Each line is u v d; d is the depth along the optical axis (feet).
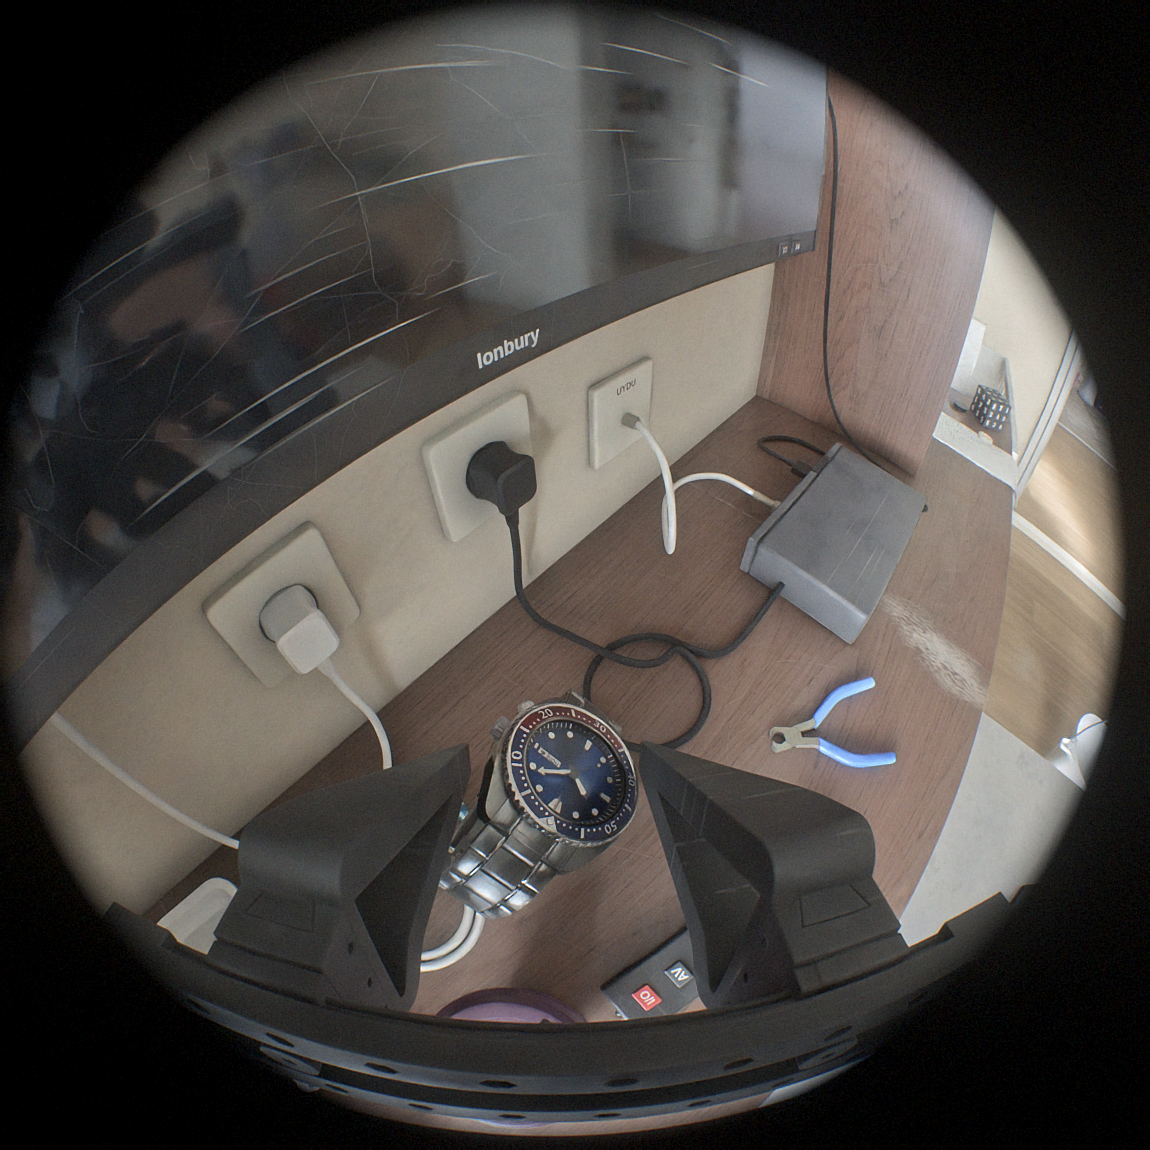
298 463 0.448
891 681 1.220
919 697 1.173
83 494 0.274
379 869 0.239
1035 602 4.058
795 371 1.955
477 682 1.328
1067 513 5.004
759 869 0.210
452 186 0.389
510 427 1.088
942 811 0.944
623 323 1.223
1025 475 4.366
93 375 0.239
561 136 0.426
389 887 0.302
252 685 0.908
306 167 0.278
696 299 1.412
